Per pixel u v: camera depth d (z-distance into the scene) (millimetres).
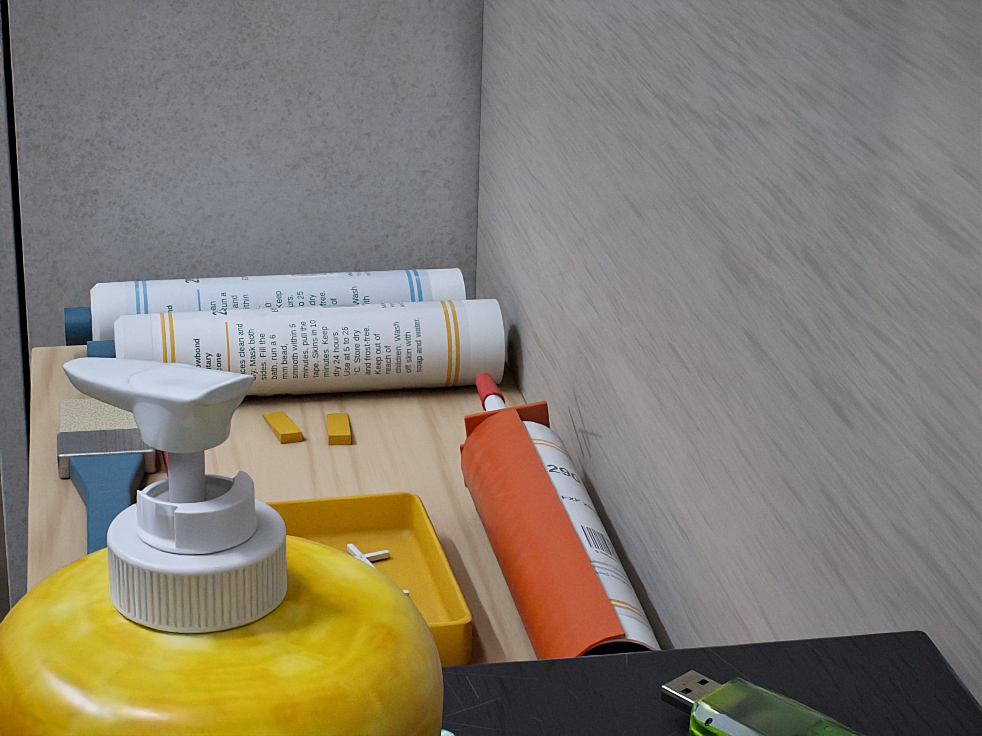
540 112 1110
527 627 898
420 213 1294
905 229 623
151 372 368
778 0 726
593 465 1031
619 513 984
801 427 724
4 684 362
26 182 1240
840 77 670
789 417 736
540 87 1107
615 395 981
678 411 876
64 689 354
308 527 1012
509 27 1179
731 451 805
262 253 1285
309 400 1177
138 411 365
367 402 1176
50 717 352
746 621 797
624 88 937
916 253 616
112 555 369
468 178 1291
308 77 1247
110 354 1151
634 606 876
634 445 950
